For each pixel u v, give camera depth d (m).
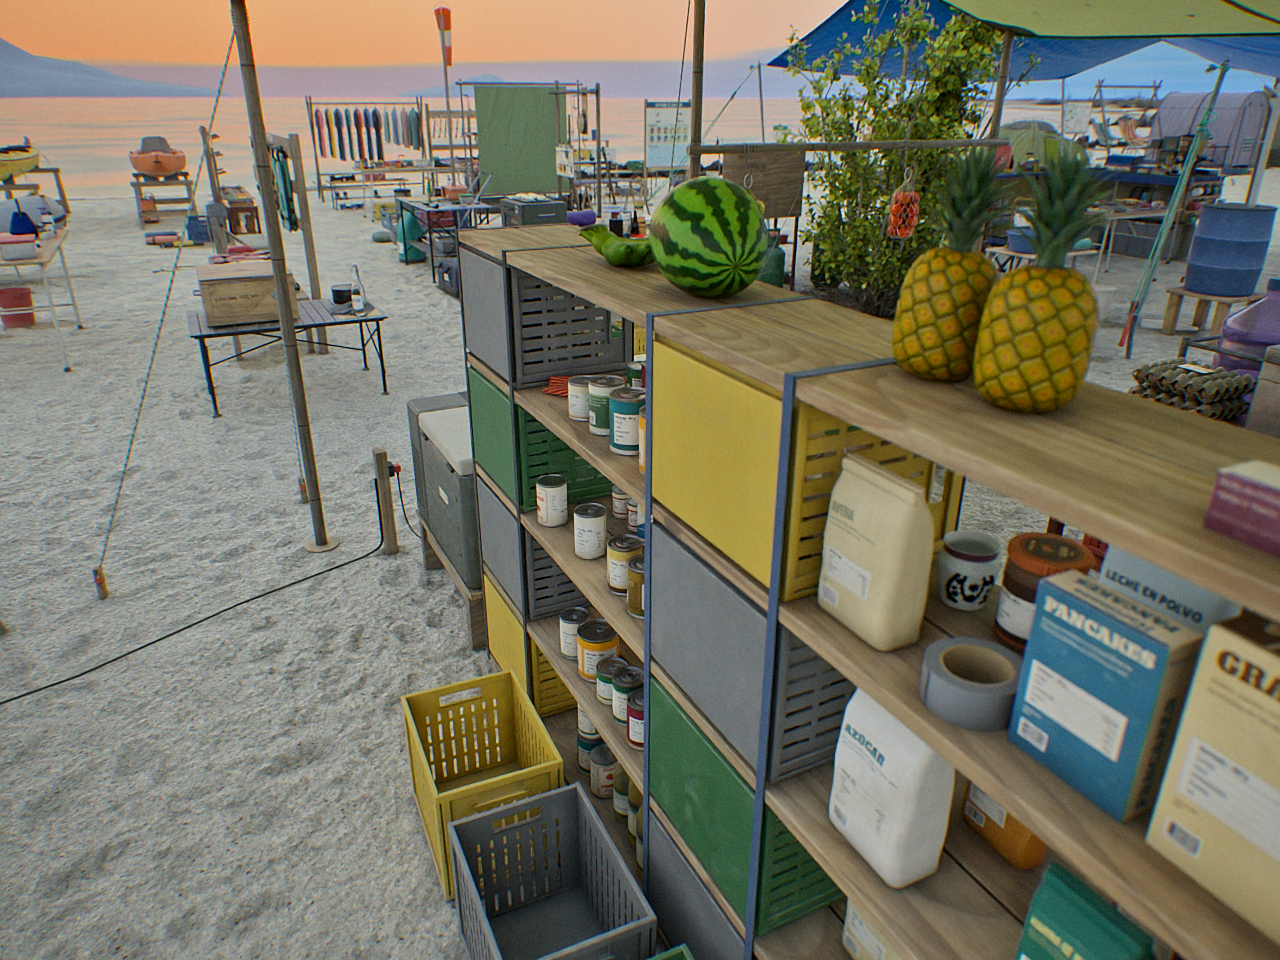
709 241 1.439
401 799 2.392
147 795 2.405
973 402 1.022
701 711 1.539
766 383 1.167
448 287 8.517
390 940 1.993
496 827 2.064
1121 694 0.838
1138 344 6.838
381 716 2.713
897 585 1.090
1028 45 10.371
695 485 1.393
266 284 5.174
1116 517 0.742
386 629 3.157
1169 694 0.815
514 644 2.546
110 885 2.130
